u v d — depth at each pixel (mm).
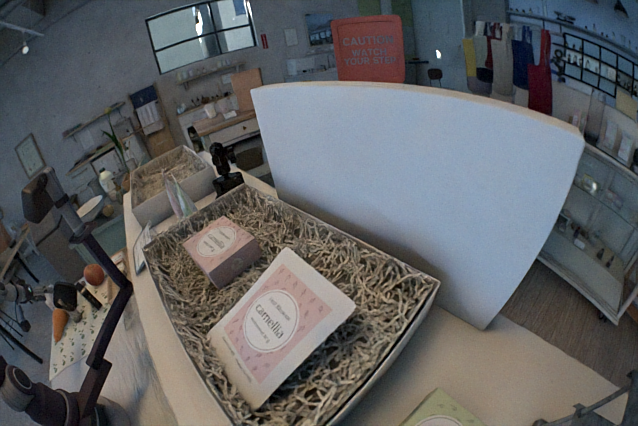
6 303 1555
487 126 124
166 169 712
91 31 1768
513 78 866
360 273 252
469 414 130
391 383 199
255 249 302
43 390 166
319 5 3250
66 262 1602
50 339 1181
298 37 3457
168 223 499
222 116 2036
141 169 701
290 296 200
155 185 618
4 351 929
